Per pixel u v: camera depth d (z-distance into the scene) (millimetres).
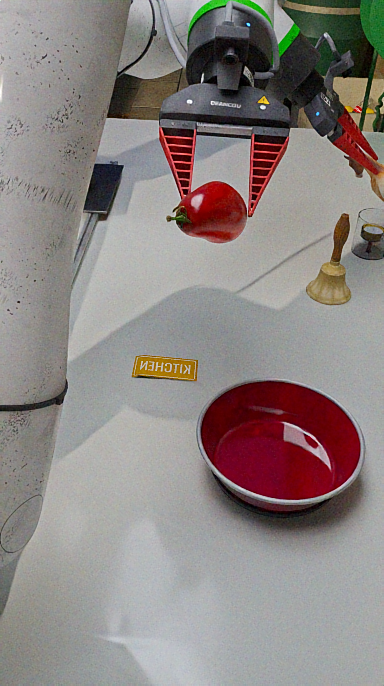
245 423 852
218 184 600
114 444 821
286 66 934
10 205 394
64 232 423
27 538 487
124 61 758
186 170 638
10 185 390
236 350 985
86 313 1050
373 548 710
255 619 639
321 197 1440
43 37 365
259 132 659
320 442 829
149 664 600
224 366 953
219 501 754
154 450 815
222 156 1616
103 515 733
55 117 383
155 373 931
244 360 966
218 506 748
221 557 694
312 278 1161
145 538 710
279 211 1376
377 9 2066
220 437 825
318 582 674
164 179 1491
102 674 592
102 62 392
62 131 389
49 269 421
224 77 660
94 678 589
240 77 673
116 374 931
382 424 867
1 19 362
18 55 366
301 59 933
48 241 414
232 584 669
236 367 953
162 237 1266
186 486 770
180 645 616
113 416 862
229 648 615
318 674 598
